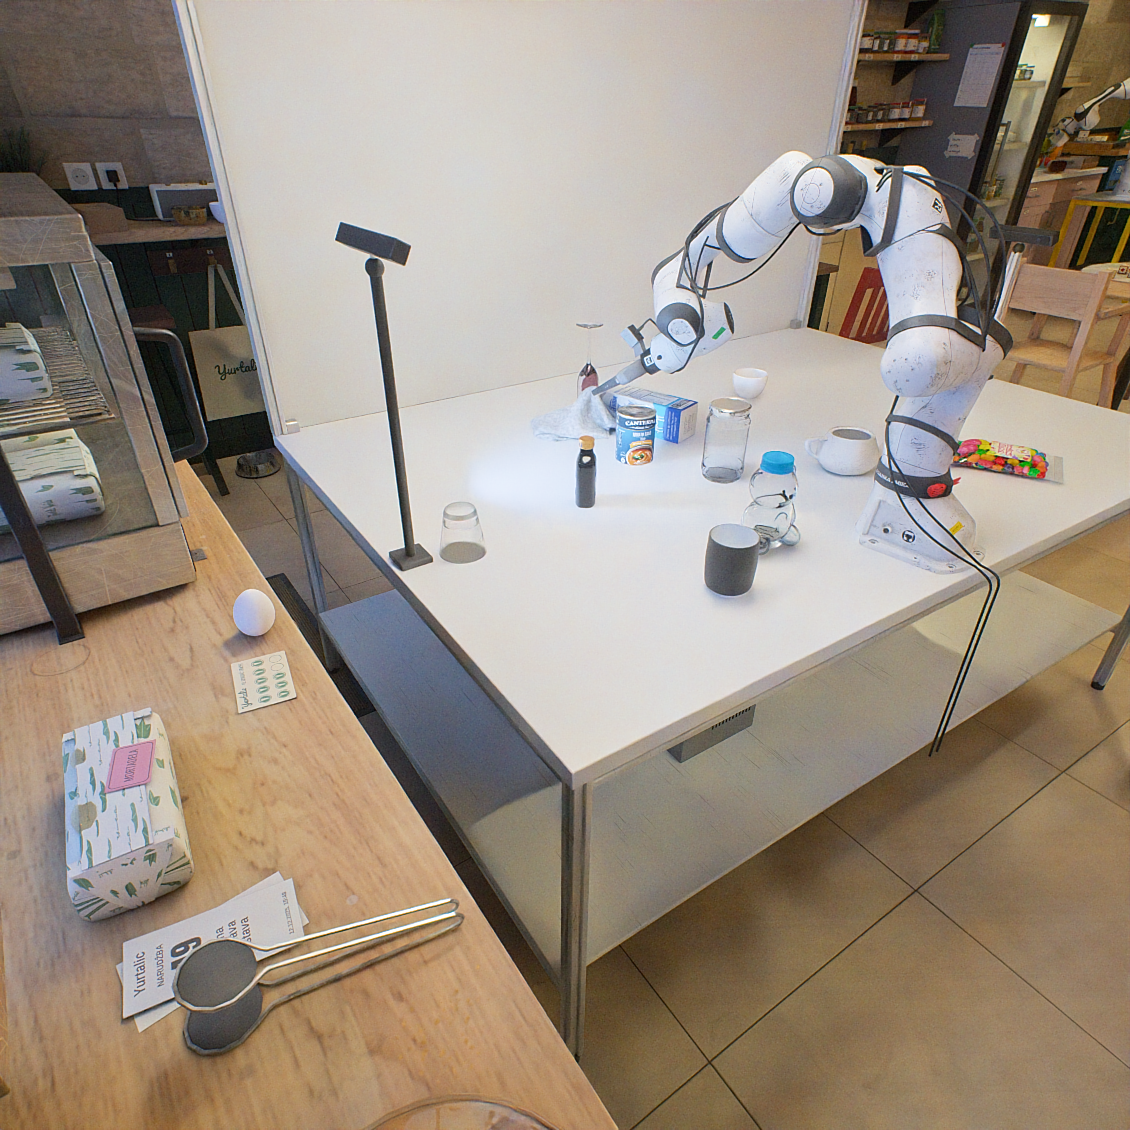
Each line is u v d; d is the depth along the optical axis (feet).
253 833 2.099
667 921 5.162
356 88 5.312
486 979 1.760
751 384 6.641
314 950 1.819
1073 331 10.090
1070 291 9.138
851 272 15.711
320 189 5.461
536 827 4.888
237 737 2.407
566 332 7.143
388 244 3.324
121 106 9.153
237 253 5.266
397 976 1.766
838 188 3.978
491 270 6.448
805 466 5.566
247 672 2.662
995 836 5.781
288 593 8.435
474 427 6.183
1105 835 5.811
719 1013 4.666
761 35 6.893
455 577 4.271
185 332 10.530
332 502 5.065
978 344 3.971
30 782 2.257
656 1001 4.716
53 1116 1.546
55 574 2.708
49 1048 1.649
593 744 3.182
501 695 3.467
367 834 2.095
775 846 5.675
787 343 8.271
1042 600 7.117
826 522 4.842
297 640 2.828
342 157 5.449
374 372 6.280
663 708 3.371
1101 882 5.473
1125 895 5.392
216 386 10.901
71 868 1.795
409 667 6.233
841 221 4.099
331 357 6.030
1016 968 4.935
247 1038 1.658
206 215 9.366
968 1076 4.406
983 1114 4.254
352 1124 1.524
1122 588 8.655
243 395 11.161
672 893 4.498
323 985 1.750
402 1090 1.573
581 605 4.044
